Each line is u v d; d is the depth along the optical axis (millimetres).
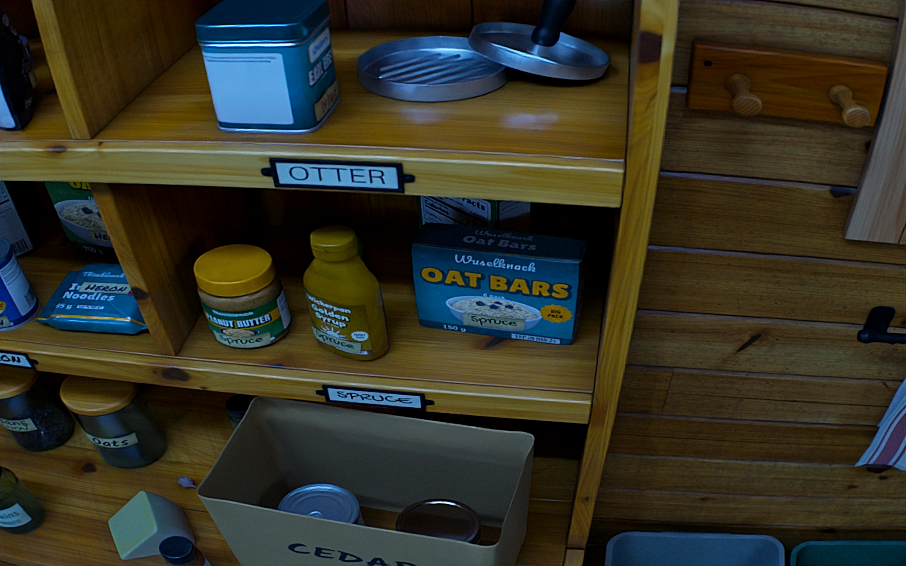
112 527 1092
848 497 1468
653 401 1314
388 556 882
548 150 667
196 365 918
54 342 949
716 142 945
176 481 1168
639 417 1350
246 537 927
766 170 962
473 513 978
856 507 1493
